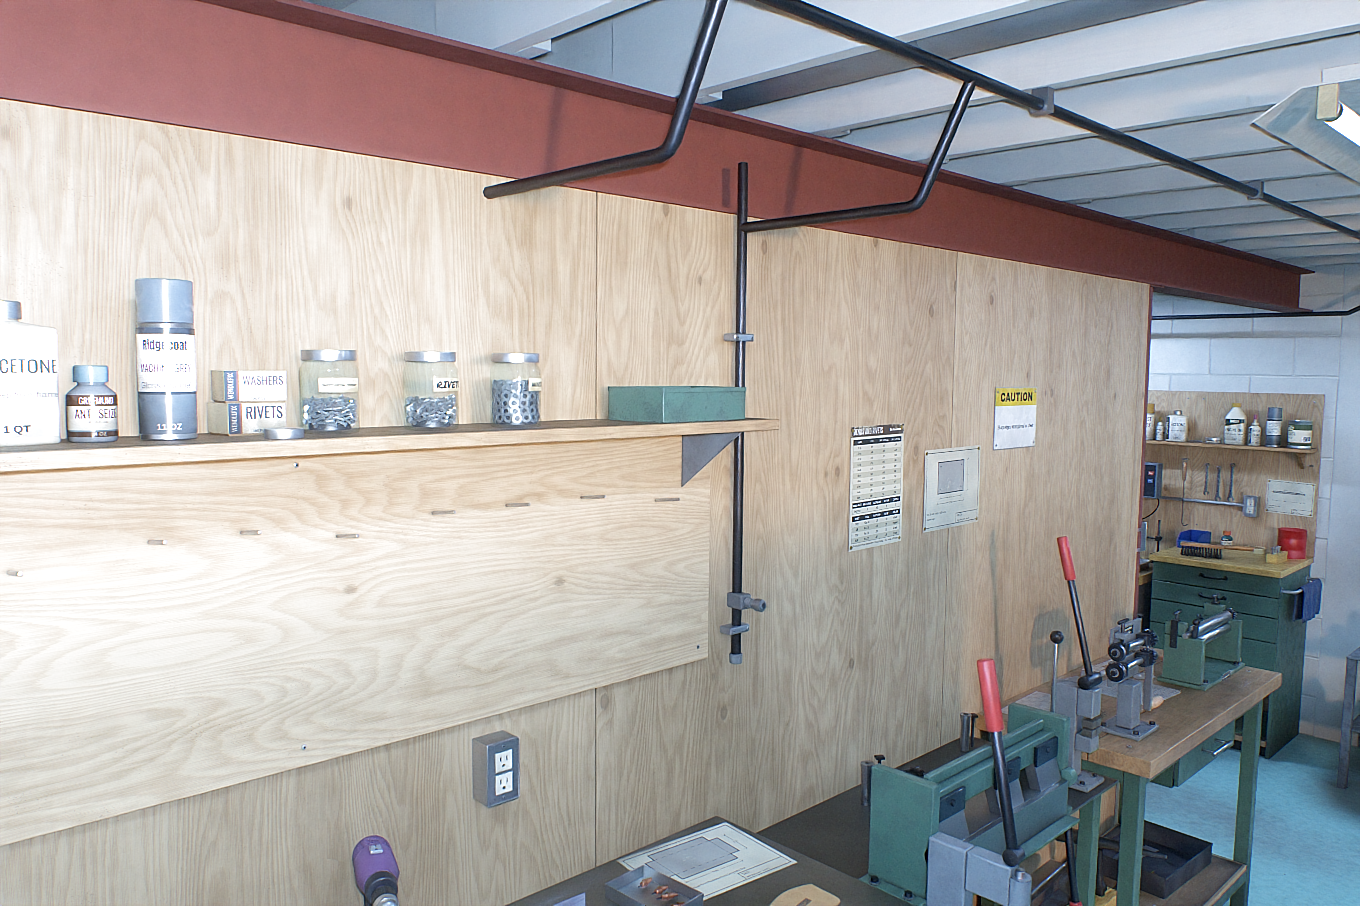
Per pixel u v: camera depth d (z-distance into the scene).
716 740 2.129
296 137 1.418
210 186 1.350
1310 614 4.744
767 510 2.190
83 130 1.240
